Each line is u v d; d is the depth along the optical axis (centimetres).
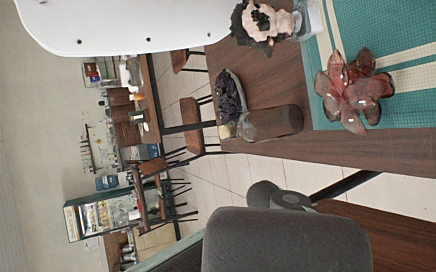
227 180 295.9
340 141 32.1
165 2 41.9
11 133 584.4
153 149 621.2
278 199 18.6
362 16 26.6
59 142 608.7
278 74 41.1
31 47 598.4
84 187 620.1
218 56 60.1
